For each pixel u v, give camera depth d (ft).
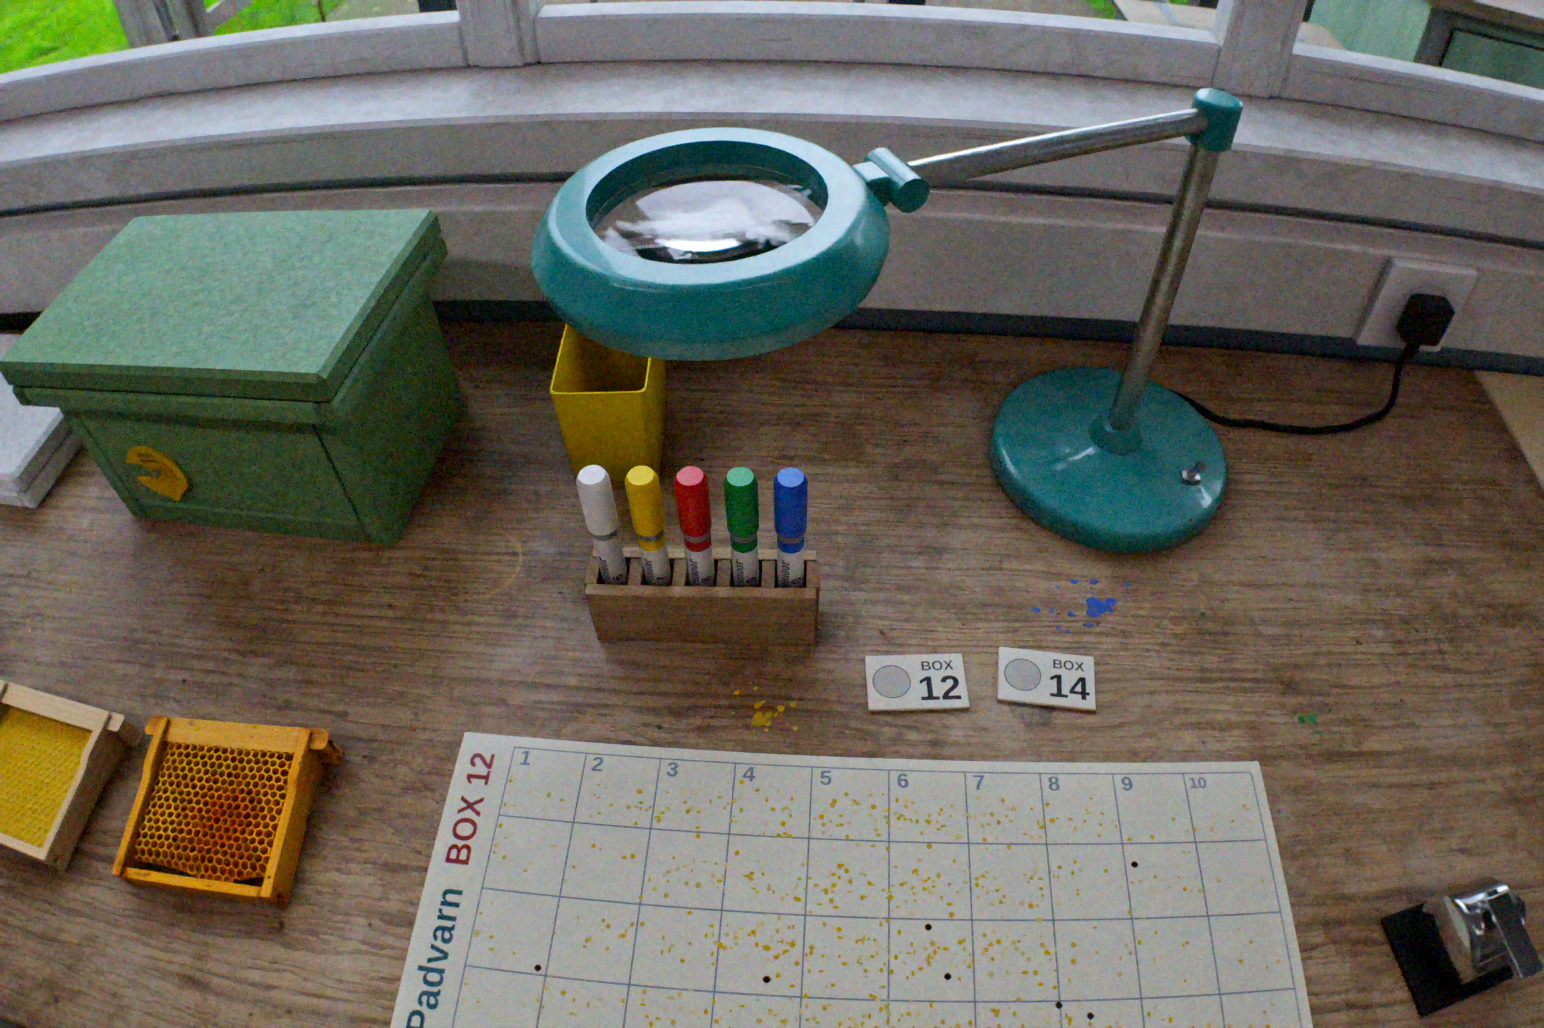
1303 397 2.400
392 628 1.907
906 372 2.454
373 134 2.133
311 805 1.614
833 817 1.626
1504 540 2.048
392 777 1.676
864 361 2.484
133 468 1.955
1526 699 1.741
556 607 1.949
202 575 1.995
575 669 1.846
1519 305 2.190
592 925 1.489
